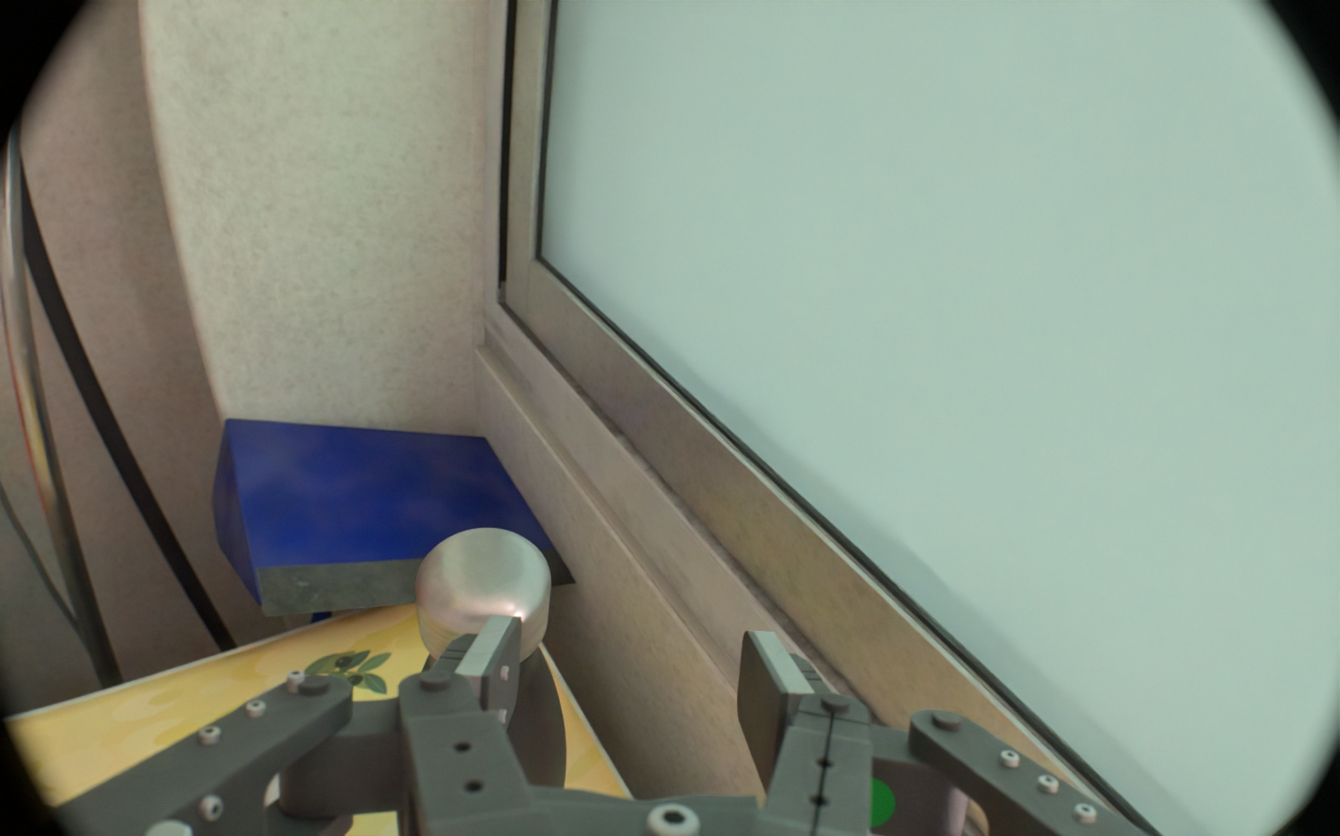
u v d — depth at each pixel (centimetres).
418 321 58.3
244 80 39.8
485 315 61.0
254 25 38.3
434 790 6.7
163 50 35.8
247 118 41.3
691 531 38.9
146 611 81.4
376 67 44.4
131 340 63.1
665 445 40.7
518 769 7.3
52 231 52.7
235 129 41.2
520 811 6.2
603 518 47.4
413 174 50.6
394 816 35.9
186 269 44.4
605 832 7.2
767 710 12.4
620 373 43.5
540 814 6.1
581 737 42.3
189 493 76.6
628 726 52.0
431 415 65.0
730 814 7.7
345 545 44.7
